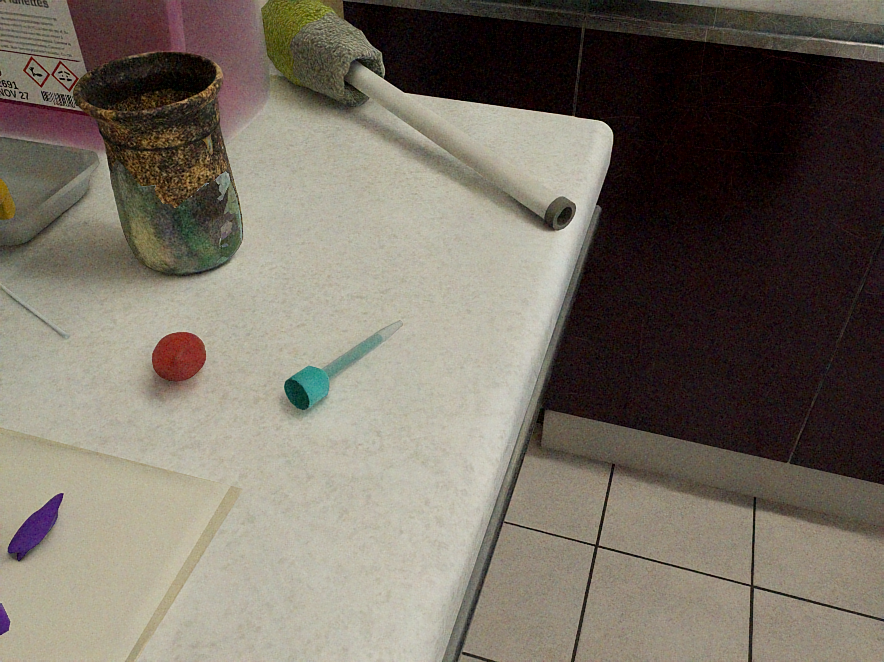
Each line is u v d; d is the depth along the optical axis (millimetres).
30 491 321
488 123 581
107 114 366
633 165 1056
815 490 1362
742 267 1099
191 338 362
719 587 1278
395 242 462
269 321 407
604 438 1437
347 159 538
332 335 399
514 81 1035
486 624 1227
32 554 299
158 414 357
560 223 475
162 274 437
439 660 299
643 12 954
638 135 1029
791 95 943
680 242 1104
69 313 411
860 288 1071
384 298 422
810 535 1355
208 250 424
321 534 309
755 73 941
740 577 1292
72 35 468
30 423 352
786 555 1325
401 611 284
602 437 1437
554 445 1487
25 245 458
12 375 375
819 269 1066
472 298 423
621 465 1466
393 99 548
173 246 415
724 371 1213
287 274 438
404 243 462
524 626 1225
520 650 1195
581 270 552
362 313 412
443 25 1019
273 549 303
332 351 390
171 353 352
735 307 1140
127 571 294
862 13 852
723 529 1363
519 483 1436
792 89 939
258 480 329
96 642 273
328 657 271
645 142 1032
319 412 358
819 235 1038
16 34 480
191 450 341
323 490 325
